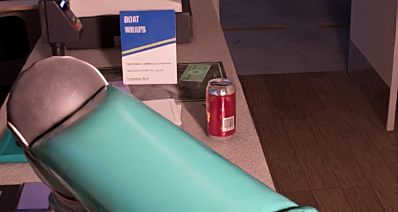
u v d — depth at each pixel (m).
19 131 0.396
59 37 1.783
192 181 0.303
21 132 0.395
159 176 0.311
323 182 3.044
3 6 3.435
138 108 0.361
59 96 0.389
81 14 2.040
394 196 2.894
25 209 1.163
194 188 0.300
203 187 0.299
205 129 1.494
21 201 1.188
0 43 2.945
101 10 2.040
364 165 3.181
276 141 3.464
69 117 0.385
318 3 6.193
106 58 1.984
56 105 0.387
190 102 1.644
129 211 0.314
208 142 1.432
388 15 3.393
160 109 1.578
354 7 4.110
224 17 5.775
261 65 4.578
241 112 1.578
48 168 0.377
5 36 2.934
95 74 0.413
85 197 0.344
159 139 0.331
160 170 0.313
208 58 1.955
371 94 3.806
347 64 4.560
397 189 2.950
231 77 1.801
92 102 0.383
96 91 0.404
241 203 0.287
